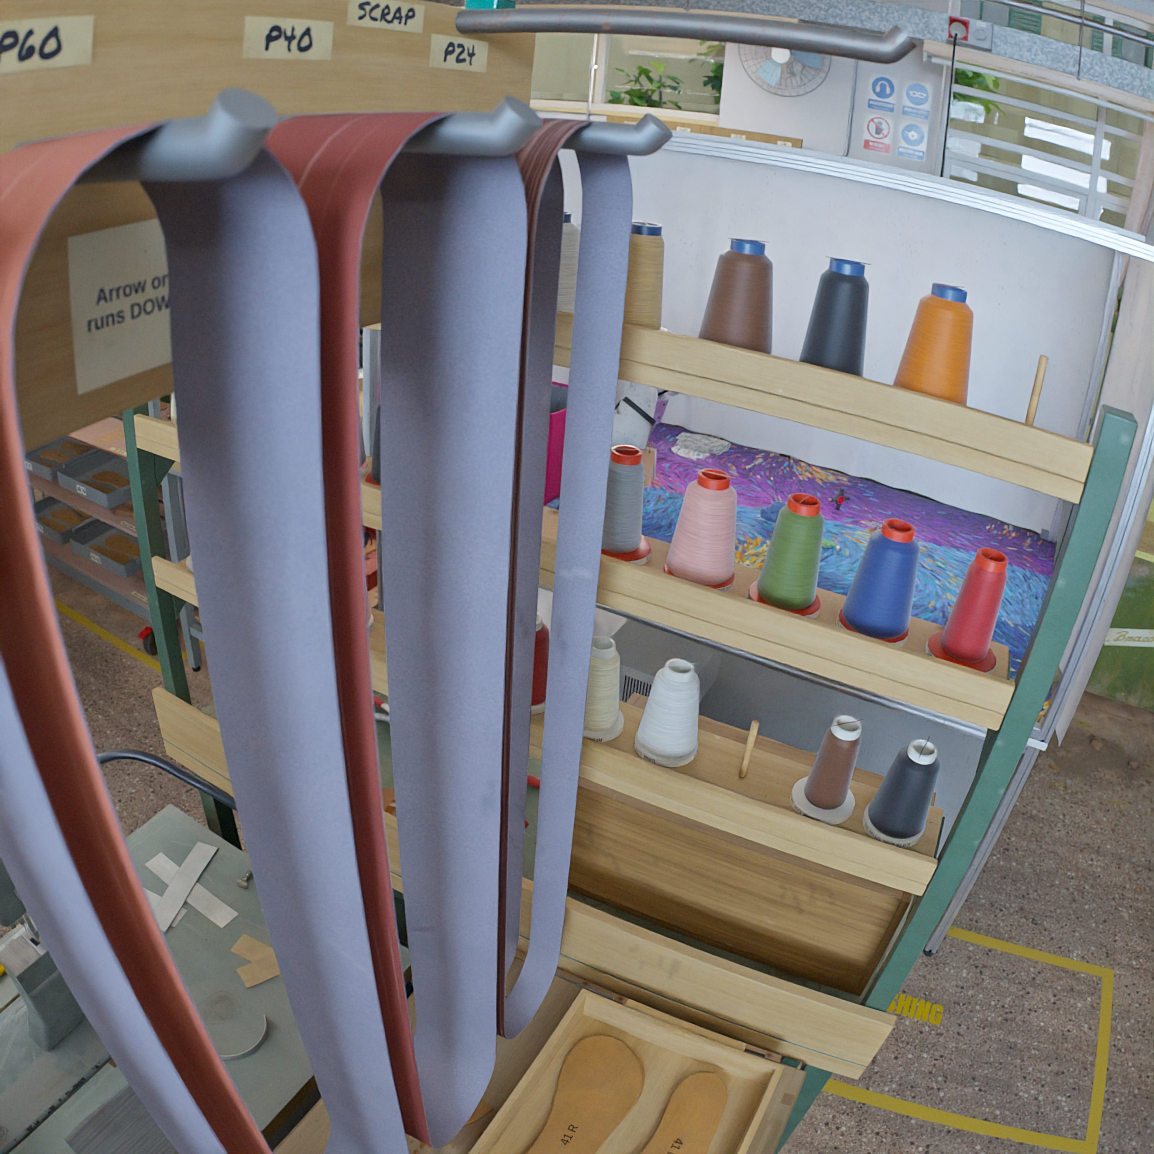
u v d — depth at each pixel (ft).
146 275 1.220
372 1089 2.059
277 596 1.343
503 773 2.215
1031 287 8.036
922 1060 5.875
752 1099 2.943
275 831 1.649
